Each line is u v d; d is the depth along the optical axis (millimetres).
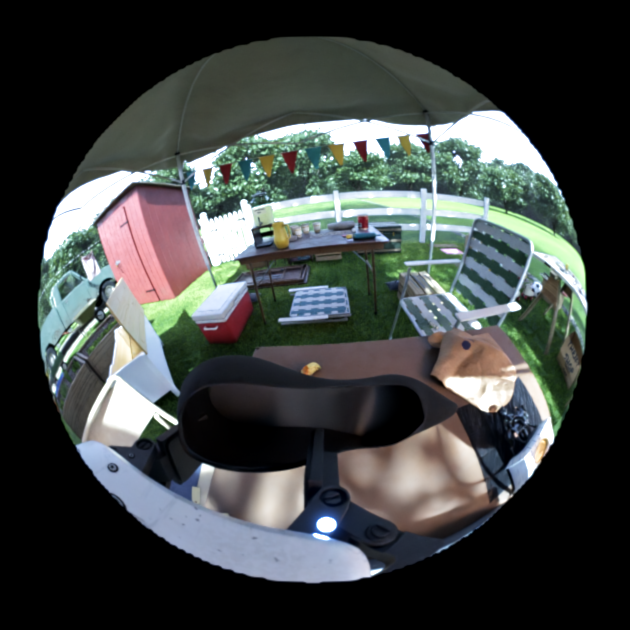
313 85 662
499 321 709
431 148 1074
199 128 931
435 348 463
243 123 1037
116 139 318
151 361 1003
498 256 715
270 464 74
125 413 407
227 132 1144
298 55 342
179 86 323
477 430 249
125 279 2678
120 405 403
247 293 1998
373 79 574
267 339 1671
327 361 498
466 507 121
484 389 305
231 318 1640
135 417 435
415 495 193
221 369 72
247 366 82
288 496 232
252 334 1775
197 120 826
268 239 1813
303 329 1721
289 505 217
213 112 781
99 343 1280
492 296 782
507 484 97
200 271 3621
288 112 1042
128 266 2506
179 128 825
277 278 2758
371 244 1298
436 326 908
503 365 309
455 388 346
